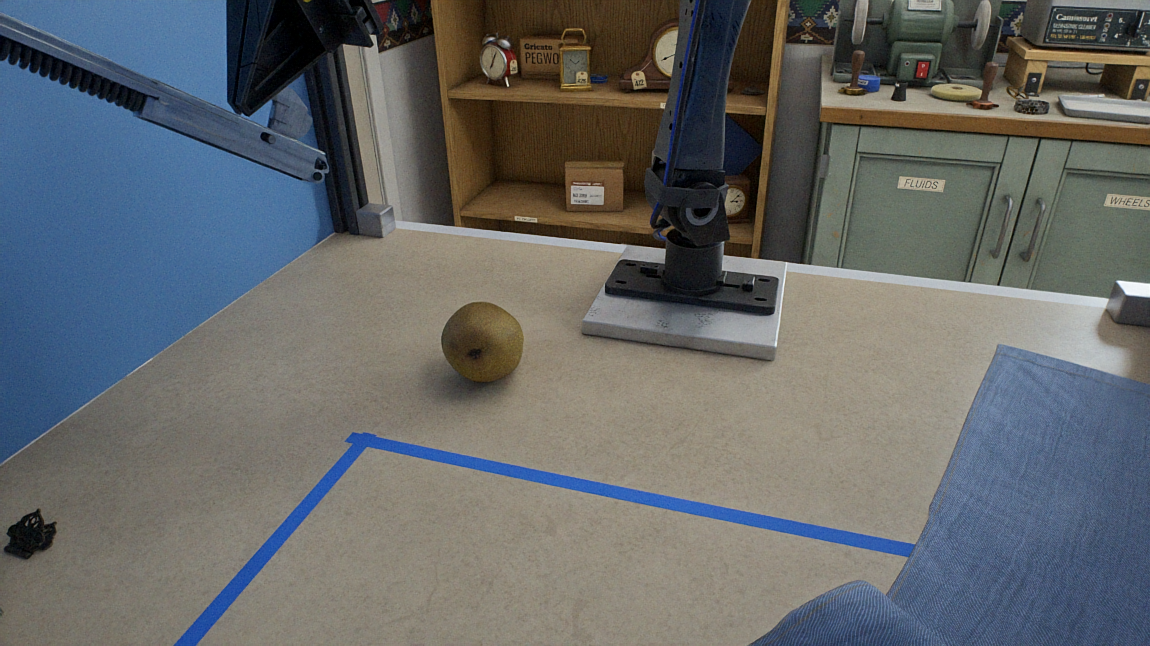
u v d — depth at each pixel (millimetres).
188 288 792
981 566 499
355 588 497
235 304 856
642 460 607
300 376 723
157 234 742
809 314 813
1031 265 1502
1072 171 1398
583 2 2058
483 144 2275
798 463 600
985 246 1511
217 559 520
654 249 927
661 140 746
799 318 806
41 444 634
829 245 1606
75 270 658
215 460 614
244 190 855
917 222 1538
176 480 593
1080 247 1467
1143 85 1475
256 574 507
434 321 813
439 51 1943
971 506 549
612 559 516
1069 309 813
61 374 657
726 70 688
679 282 799
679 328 756
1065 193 1427
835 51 1690
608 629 466
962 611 467
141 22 689
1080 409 649
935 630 455
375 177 2016
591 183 2088
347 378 718
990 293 855
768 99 1766
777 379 705
